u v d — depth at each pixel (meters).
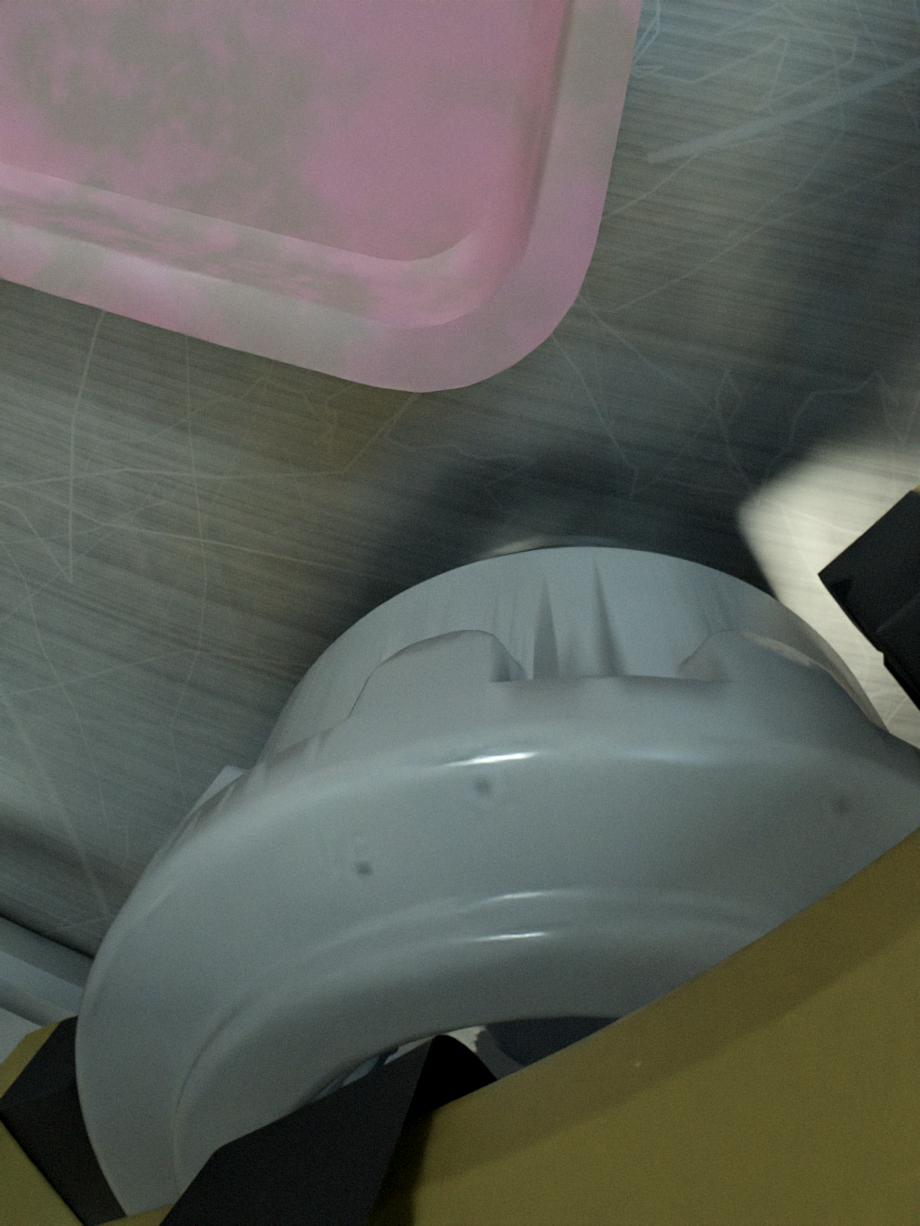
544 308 0.081
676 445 0.092
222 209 0.105
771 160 0.091
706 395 0.091
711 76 0.093
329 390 0.103
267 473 0.105
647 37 0.096
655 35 0.095
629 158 0.095
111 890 0.106
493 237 0.095
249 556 0.104
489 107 0.097
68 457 0.112
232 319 0.090
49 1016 0.090
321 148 0.102
